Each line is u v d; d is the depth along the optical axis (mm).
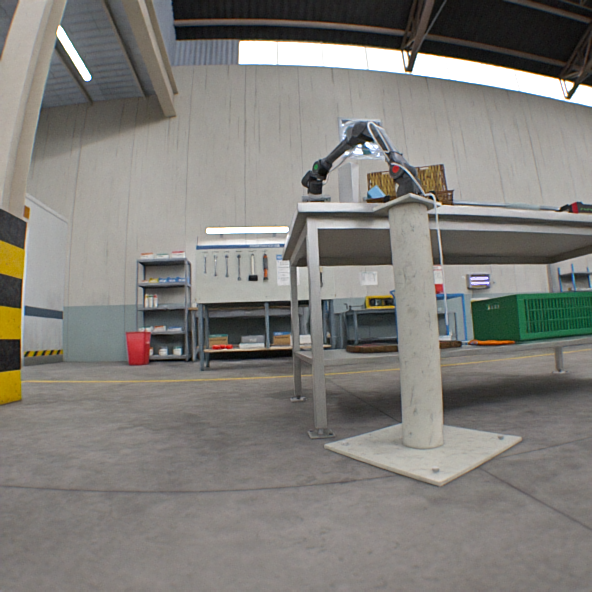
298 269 4403
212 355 6518
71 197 6532
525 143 7952
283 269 4381
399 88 7687
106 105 6838
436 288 7171
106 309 6378
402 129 7549
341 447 1121
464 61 8117
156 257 6605
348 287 6969
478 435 1119
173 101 7017
